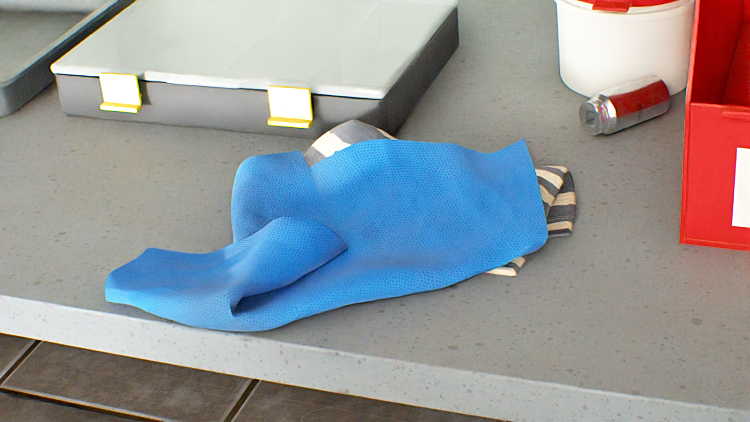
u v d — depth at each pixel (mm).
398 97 923
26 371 986
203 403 935
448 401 695
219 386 952
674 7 907
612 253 769
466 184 818
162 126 973
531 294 739
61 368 986
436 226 794
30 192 898
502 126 927
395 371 698
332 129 873
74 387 964
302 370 722
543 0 1135
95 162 930
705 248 765
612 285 739
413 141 847
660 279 740
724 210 750
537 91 973
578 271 755
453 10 1034
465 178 822
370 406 917
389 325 724
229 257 777
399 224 794
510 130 920
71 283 789
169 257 803
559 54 981
